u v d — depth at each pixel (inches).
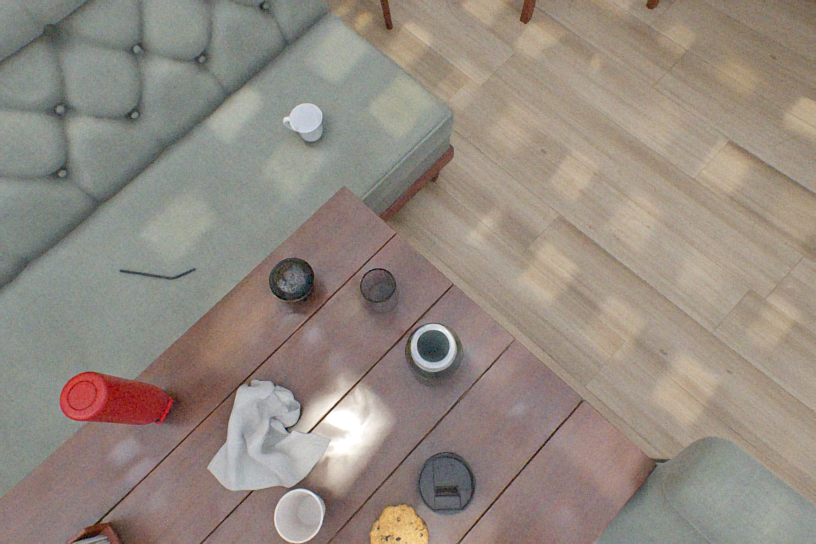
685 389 68.18
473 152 79.43
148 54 57.75
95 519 40.12
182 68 59.19
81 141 56.54
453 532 38.24
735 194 74.94
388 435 40.35
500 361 41.34
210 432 41.29
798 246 72.36
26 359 57.60
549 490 38.59
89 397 33.31
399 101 63.74
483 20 85.77
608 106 80.06
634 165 77.14
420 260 44.06
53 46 52.91
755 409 67.04
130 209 61.69
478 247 75.24
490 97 81.82
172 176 62.77
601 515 37.94
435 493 36.58
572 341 70.74
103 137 57.62
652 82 80.66
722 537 33.16
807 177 74.95
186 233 60.31
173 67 58.53
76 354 57.84
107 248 60.45
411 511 38.53
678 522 37.30
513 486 38.82
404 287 43.50
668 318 70.78
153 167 63.33
